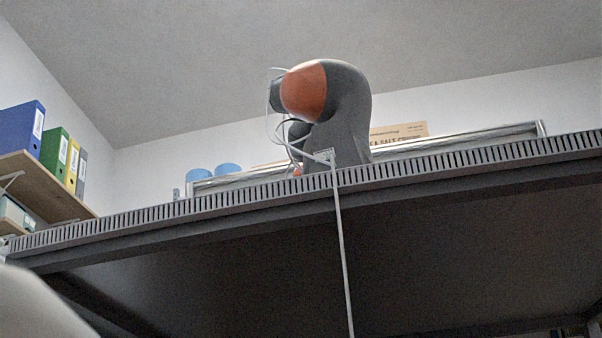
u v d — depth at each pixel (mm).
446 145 2383
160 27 2617
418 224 1194
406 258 1384
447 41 2794
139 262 1317
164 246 1131
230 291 1557
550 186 950
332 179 949
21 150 2127
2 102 2408
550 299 1787
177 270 1382
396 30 2713
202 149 3431
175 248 1145
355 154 1057
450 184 969
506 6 2563
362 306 1760
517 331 2018
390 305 1765
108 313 1614
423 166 954
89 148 3262
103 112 3232
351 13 2596
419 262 1414
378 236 1247
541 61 2945
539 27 2698
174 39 2704
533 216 1169
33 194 2444
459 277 1538
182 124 3418
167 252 1271
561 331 2521
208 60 2874
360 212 1031
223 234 1094
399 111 3143
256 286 1529
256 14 2578
